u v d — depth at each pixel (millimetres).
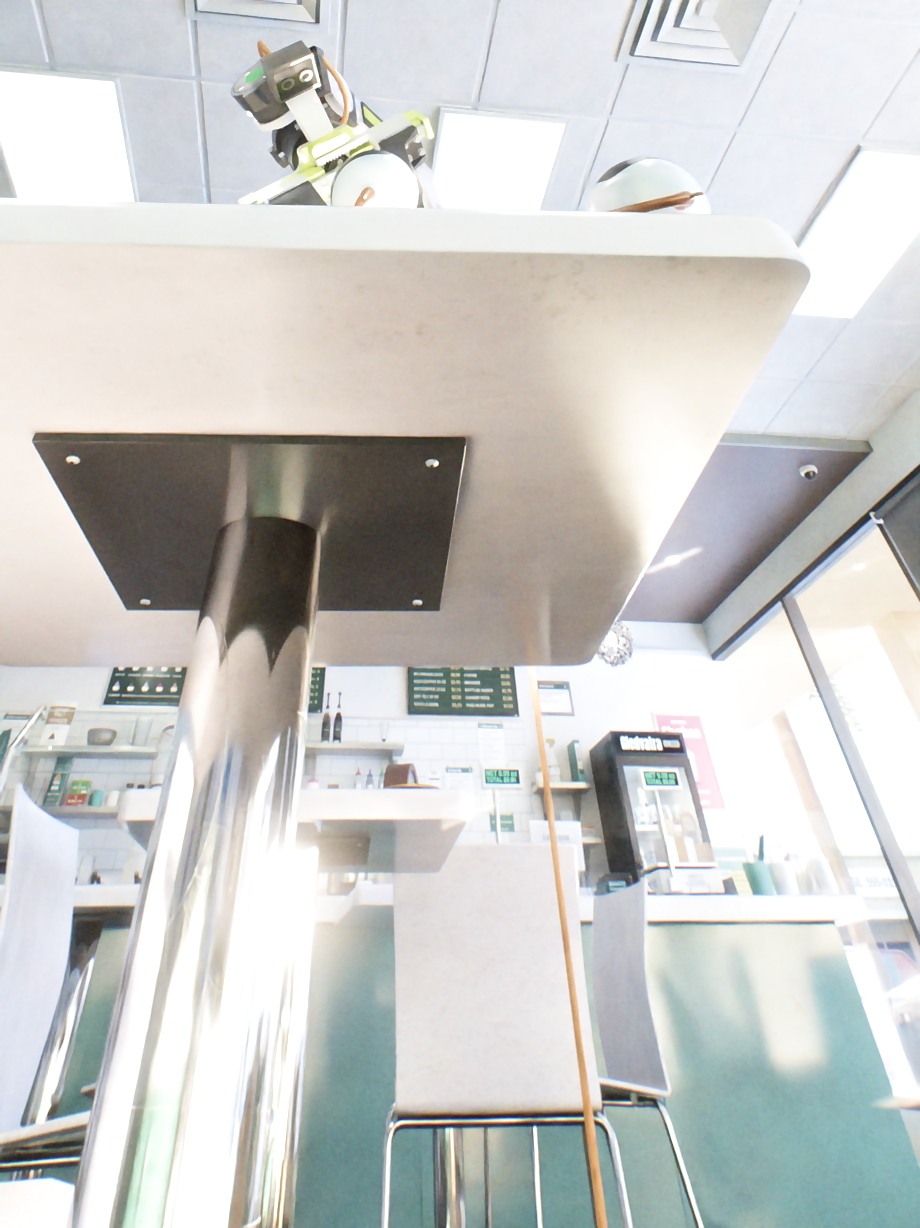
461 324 338
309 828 1115
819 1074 2596
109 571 494
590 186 3209
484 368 361
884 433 4478
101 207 322
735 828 5272
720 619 6127
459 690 5732
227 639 389
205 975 289
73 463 399
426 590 521
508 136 3004
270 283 318
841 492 4809
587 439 404
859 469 4663
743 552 5495
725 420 394
